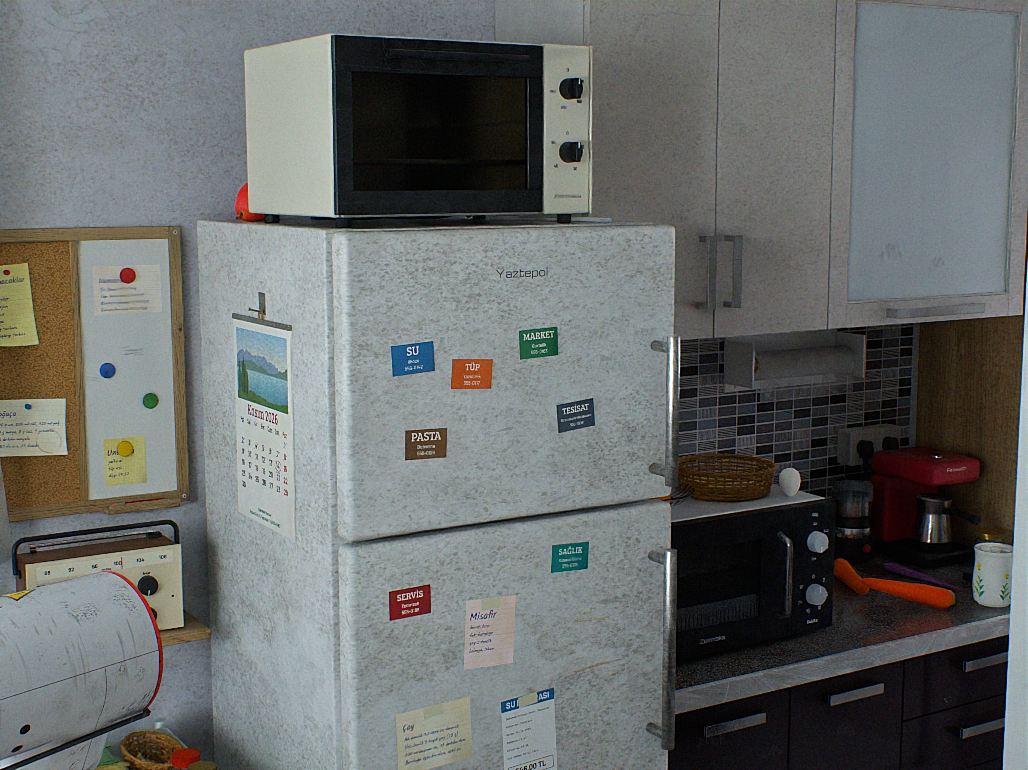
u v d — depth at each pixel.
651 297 2.388
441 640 2.259
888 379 3.607
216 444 2.603
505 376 2.261
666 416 2.373
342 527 2.167
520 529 2.311
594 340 2.339
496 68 2.284
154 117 2.582
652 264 2.381
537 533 2.328
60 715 1.069
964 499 3.558
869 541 3.421
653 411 2.419
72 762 1.113
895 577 3.313
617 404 2.379
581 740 2.425
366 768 2.217
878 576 3.321
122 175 2.565
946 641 2.924
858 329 3.534
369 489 2.161
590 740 2.435
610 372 2.364
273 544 2.407
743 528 2.752
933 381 3.613
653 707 2.497
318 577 2.258
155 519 2.673
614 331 2.358
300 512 2.299
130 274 2.576
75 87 2.505
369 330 2.130
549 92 2.342
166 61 2.581
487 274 2.221
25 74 2.460
